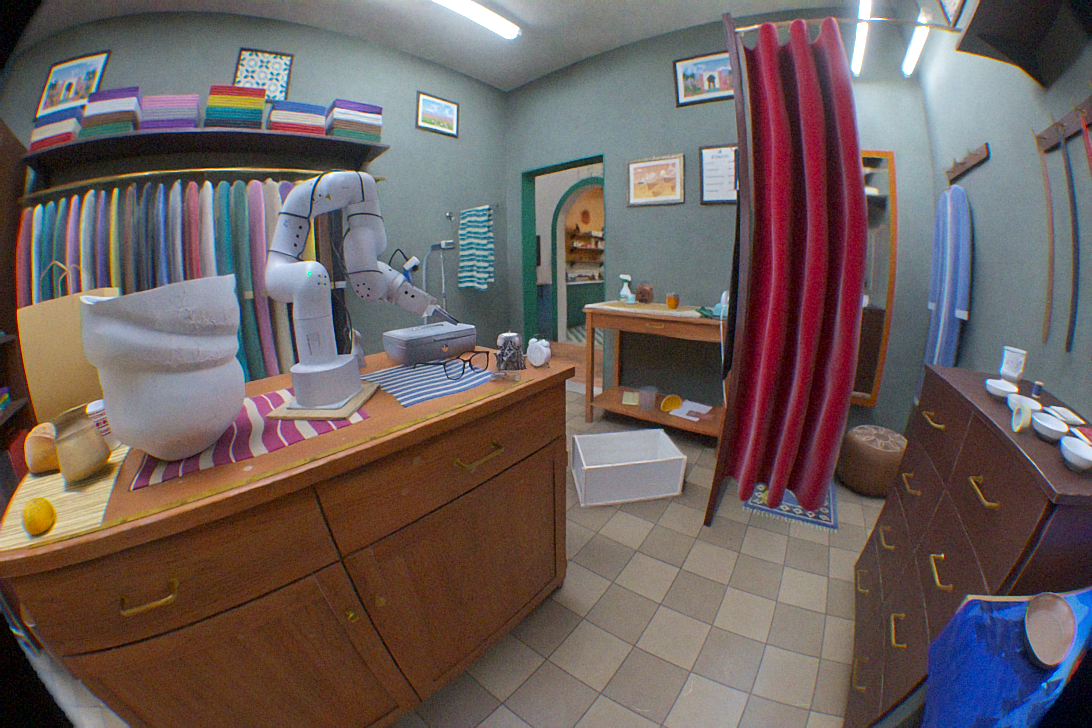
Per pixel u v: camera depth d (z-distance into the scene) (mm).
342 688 417
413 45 2033
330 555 429
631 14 1784
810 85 774
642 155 2338
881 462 1235
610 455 1876
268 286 548
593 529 1401
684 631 856
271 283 543
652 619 922
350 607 451
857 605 688
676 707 600
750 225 1092
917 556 471
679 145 2149
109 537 150
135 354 241
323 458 417
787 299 1008
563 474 951
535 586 927
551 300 5191
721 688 629
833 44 675
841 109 749
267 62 1344
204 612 247
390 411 593
